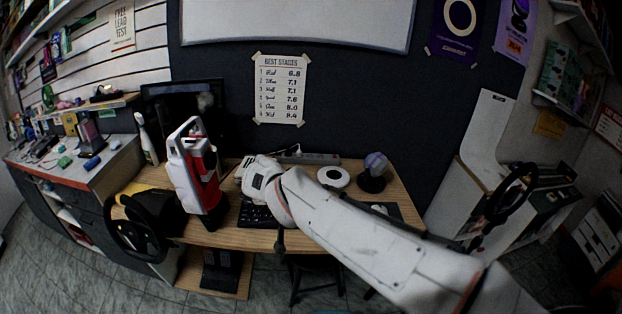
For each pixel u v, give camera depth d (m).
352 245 0.195
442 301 0.114
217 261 1.109
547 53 0.658
